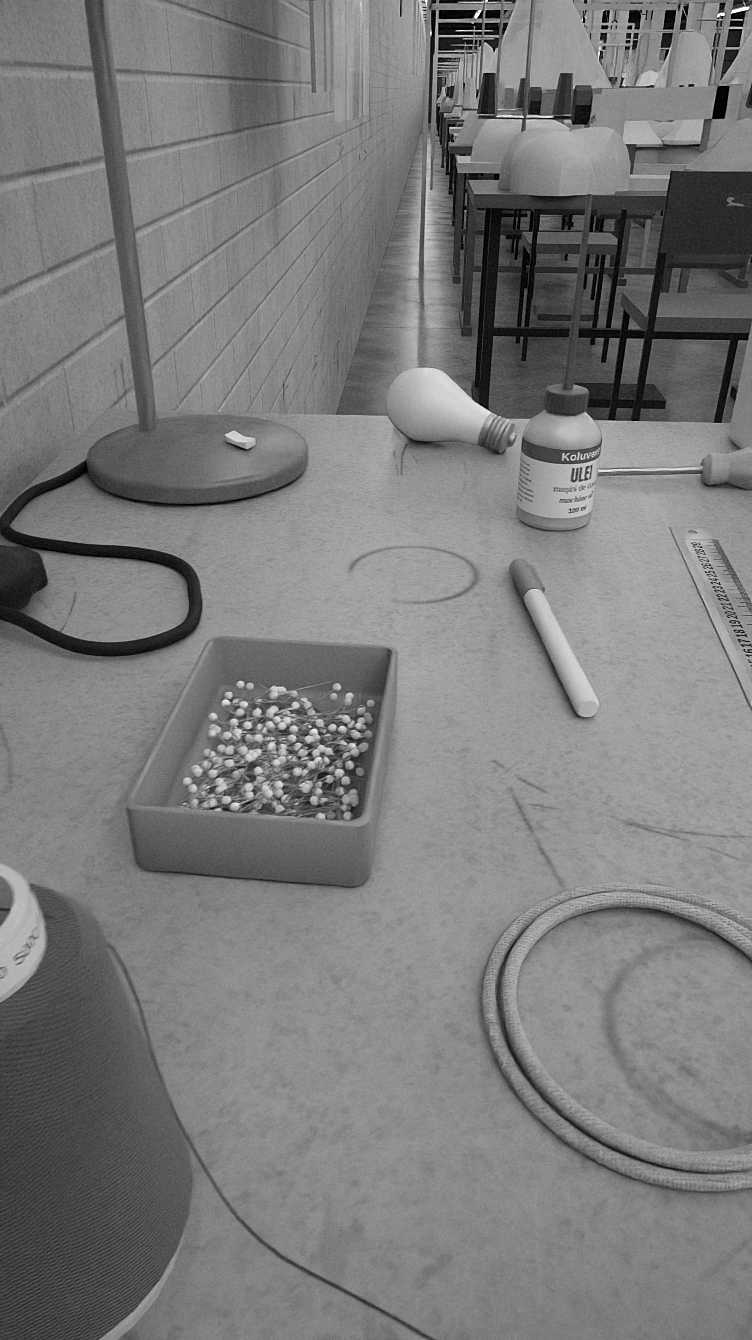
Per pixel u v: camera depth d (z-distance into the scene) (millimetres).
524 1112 254
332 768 369
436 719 413
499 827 353
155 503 627
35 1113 167
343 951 302
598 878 330
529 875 331
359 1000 285
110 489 633
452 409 702
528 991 289
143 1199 197
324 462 698
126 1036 189
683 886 327
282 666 418
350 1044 272
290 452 664
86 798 366
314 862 319
